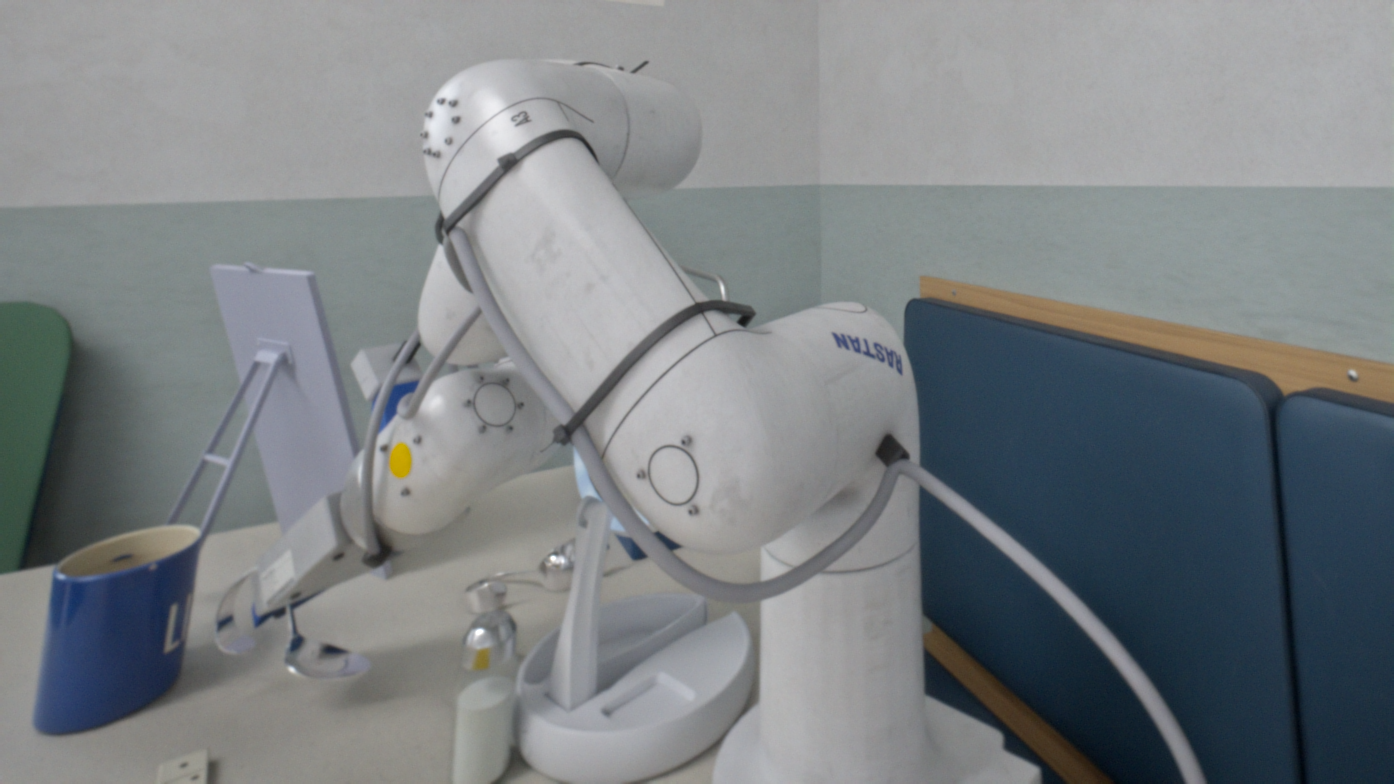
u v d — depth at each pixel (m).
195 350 1.116
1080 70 1.004
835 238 1.569
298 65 1.239
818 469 0.297
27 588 0.699
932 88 1.303
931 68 1.310
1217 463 0.731
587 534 0.514
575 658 0.494
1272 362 0.735
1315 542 0.645
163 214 1.126
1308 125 0.735
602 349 0.298
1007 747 0.865
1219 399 0.740
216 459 0.674
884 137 1.429
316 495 0.734
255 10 1.225
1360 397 0.658
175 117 1.153
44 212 1.066
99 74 1.121
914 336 1.200
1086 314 0.946
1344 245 0.697
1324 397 0.660
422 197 1.289
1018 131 1.101
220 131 1.176
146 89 1.143
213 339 1.127
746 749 0.369
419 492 0.469
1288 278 0.740
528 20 1.423
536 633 0.613
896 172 1.383
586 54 1.463
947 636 1.133
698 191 1.519
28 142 1.072
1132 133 0.920
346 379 1.194
